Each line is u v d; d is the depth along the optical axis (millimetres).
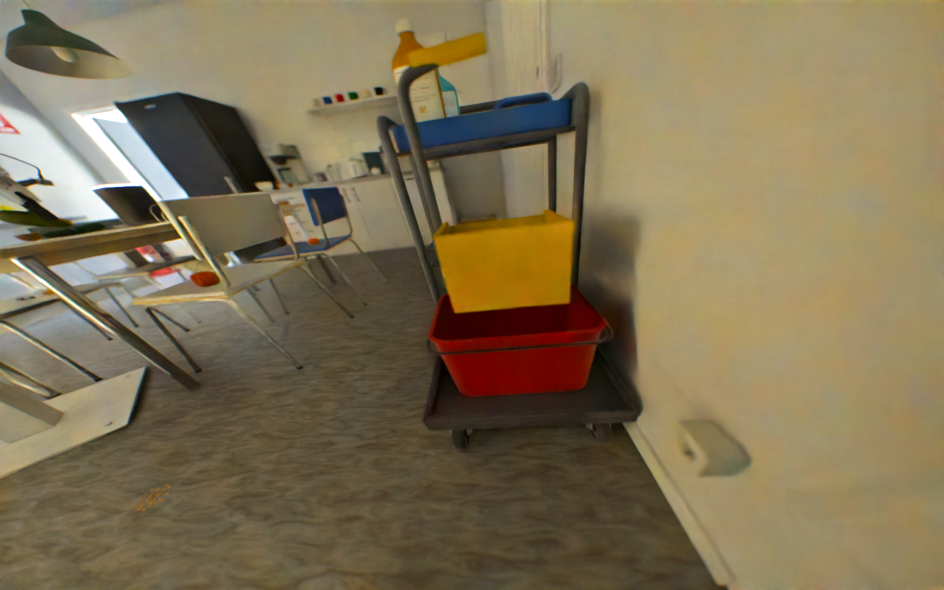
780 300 275
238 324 1637
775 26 241
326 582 489
